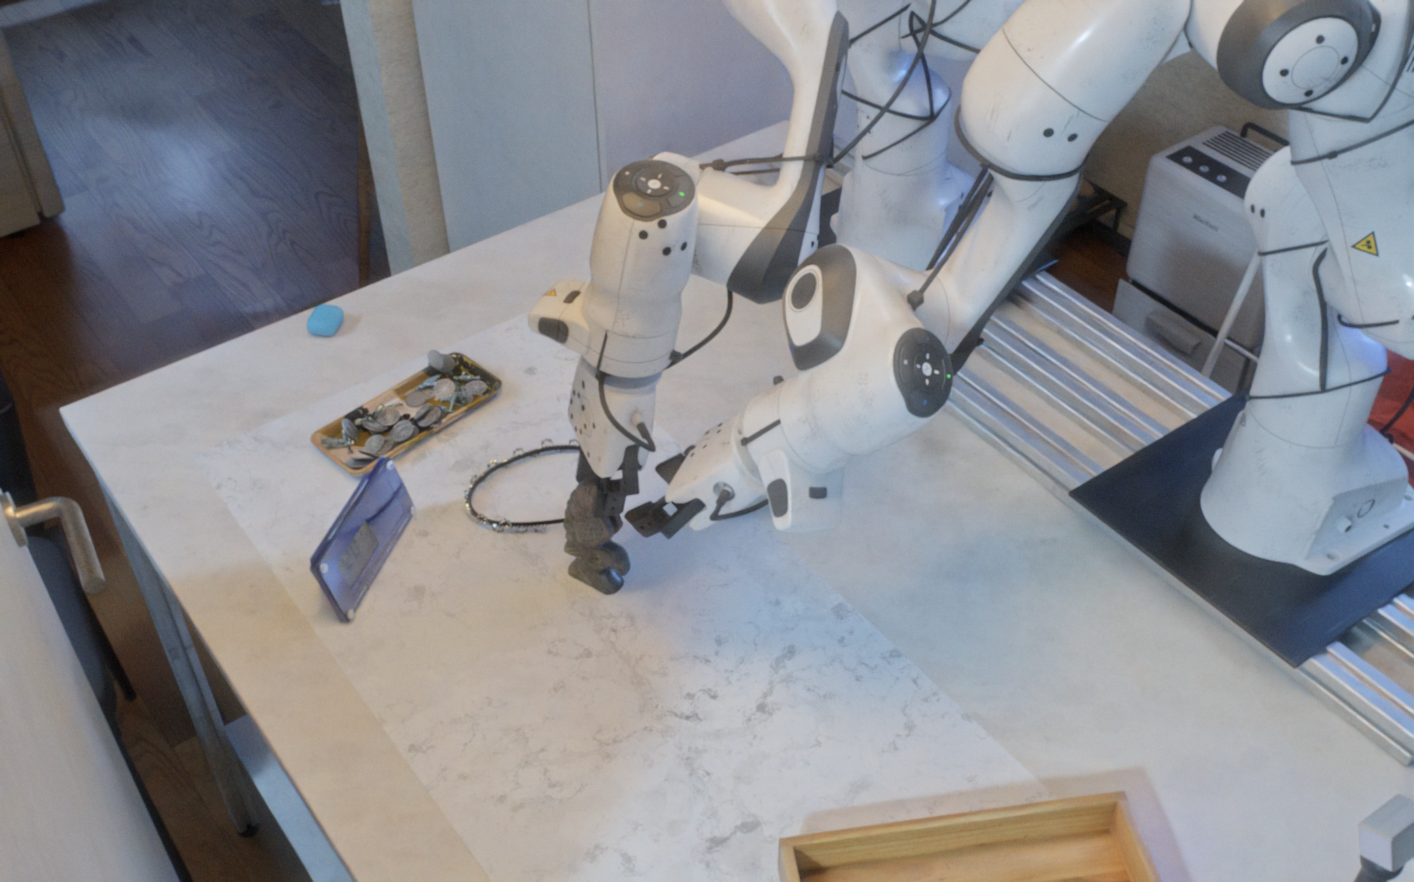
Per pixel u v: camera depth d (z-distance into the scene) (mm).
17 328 3321
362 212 3269
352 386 1814
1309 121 1206
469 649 1513
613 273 1273
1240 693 1462
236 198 3688
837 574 1582
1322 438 1432
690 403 1784
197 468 1712
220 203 3673
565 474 1697
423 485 1687
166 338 3289
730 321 1898
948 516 1642
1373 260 1258
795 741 1426
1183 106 3189
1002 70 1124
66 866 898
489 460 1715
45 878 798
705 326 1891
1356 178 1221
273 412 1781
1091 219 3353
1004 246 1256
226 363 1849
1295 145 1248
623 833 1355
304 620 1544
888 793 1382
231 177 3757
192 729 2520
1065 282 3398
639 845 1346
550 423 1760
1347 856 1330
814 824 1359
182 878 2261
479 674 1489
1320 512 1477
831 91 1311
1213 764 1402
